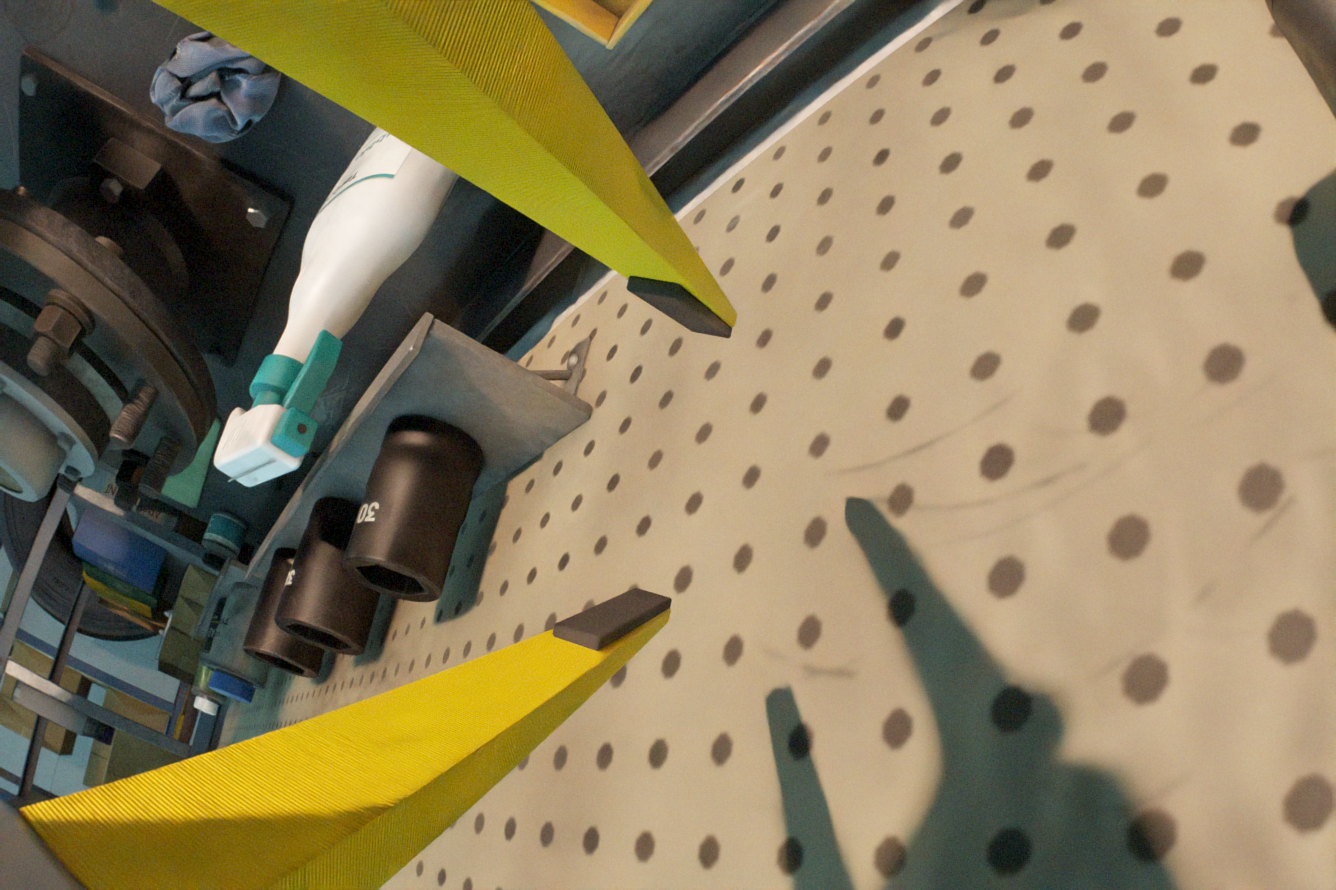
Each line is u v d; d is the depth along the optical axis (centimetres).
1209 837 8.0
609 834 18.6
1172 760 9.1
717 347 26.1
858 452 18.1
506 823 22.8
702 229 31.9
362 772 5.0
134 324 41.7
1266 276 10.9
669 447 25.6
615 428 29.6
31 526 198.5
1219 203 12.3
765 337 23.9
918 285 19.0
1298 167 10.8
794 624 17.1
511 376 30.2
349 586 40.3
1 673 88.8
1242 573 9.5
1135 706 10.0
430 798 5.3
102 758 191.2
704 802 16.5
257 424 30.7
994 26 21.2
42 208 36.0
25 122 43.3
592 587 25.4
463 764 5.8
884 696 14.2
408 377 31.0
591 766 20.7
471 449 34.2
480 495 39.5
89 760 187.2
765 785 15.4
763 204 28.4
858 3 37.2
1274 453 9.8
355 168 40.5
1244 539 9.7
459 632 33.5
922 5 31.3
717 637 19.1
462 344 29.0
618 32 36.2
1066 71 17.6
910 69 24.2
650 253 7.9
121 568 118.4
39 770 241.1
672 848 16.5
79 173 46.4
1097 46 16.9
